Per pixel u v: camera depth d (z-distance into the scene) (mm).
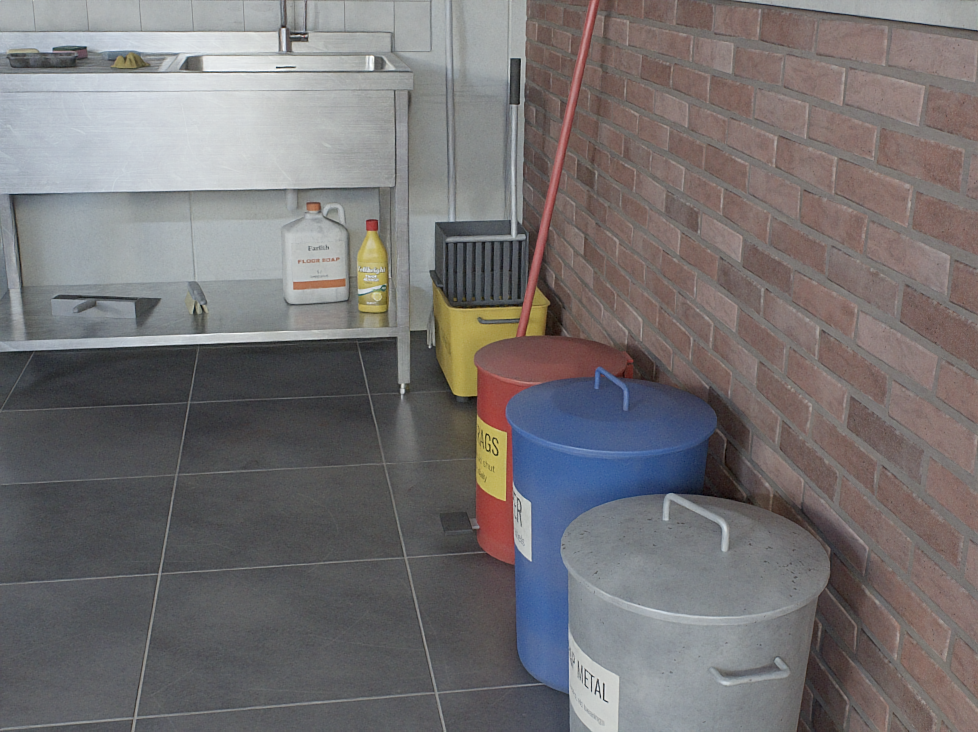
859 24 1674
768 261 2019
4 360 3768
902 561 1618
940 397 1503
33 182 3163
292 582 2480
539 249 3008
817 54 1807
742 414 2168
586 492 1972
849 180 1719
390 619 2349
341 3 3737
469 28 3833
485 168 3981
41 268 3849
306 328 3437
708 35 2258
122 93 3130
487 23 3837
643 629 1536
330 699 2097
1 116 3100
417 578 2502
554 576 2053
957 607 1485
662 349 2607
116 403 3429
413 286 4066
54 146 3144
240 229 3913
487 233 3698
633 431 1973
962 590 1474
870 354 1685
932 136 1503
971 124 1415
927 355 1533
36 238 3818
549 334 3707
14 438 3179
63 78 3090
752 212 2078
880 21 1619
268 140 3227
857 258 1711
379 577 2504
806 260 1875
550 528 2029
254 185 3258
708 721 1559
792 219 1923
